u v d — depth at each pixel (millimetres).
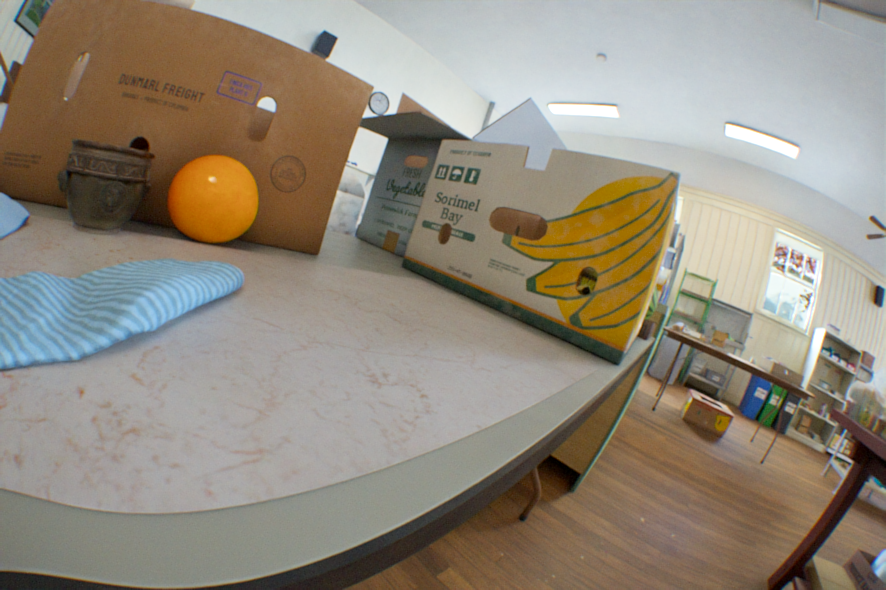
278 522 52
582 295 344
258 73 260
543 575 629
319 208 366
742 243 3410
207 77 227
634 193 309
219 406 78
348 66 3481
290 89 290
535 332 354
